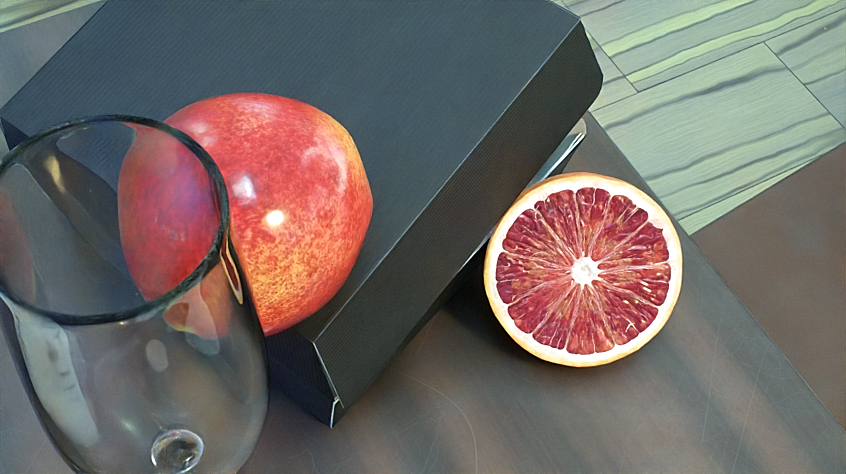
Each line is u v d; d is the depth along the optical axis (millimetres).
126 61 431
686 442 457
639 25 1618
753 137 1517
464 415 458
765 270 847
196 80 425
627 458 451
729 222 870
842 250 861
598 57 1581
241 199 323
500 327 481
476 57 419
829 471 453
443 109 412
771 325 822
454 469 445
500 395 464
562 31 421
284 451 445
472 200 421
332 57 424
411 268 409
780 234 866
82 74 430
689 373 474
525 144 433
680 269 451
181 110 347
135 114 422
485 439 453
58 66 433
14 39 554
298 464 443
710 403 467
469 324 481
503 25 424
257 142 329
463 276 474
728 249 856
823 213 879
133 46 433
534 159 445
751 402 468
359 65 422
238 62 427
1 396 452
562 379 469
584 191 445
